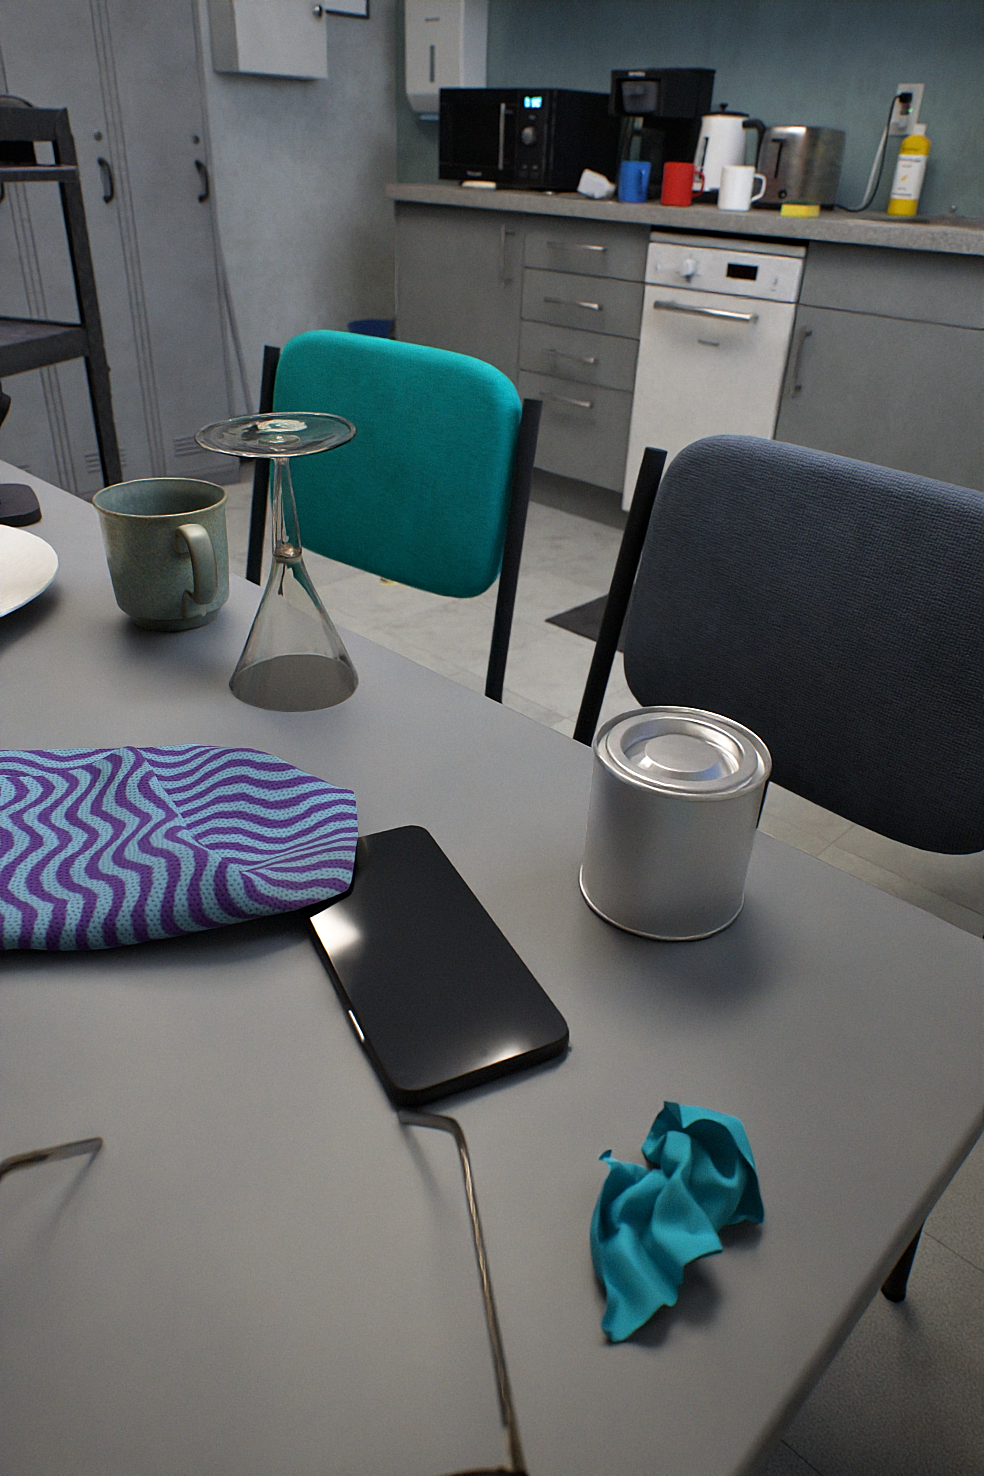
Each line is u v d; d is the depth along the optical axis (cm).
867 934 44.9
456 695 62.8
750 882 47.8
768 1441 27.4
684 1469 26.4
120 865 44.0
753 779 42.3
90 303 207.1
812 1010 40.8
